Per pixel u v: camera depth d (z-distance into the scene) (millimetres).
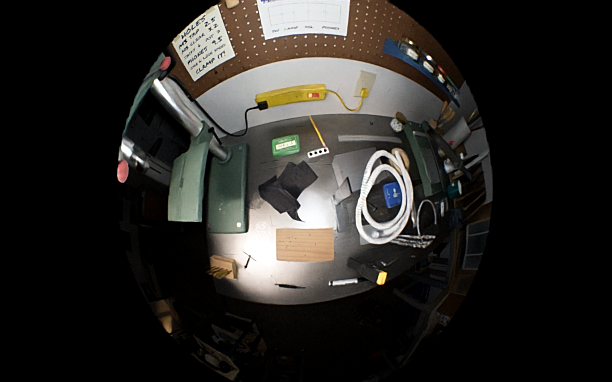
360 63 248
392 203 369
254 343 619
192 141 234
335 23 120
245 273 341
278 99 350
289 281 334
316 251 336
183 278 1029
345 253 347
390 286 981
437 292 513
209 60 142
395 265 321
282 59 224
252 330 772
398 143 424
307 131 444
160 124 781
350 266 312
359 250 346
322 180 400
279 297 321
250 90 316
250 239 367
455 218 276
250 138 451
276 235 350
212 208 366
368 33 127
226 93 292
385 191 369
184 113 163
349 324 902
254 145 442
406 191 354
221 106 332
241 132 462
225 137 464
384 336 705
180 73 110
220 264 325
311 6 74
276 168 416
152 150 585
